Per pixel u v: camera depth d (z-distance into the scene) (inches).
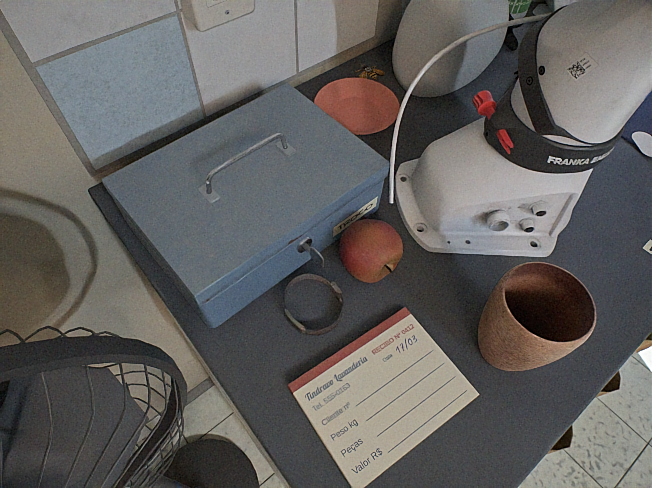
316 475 15.57
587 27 14.09
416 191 21.62
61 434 11.40
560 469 47.29
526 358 14.86
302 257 19.48
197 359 44.29
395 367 17.37
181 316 18.75
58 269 24.93
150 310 33.38
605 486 46.50
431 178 20.29
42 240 22.96
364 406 16.53
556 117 16.38
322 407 16.48
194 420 49.23
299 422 16.52
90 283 27.31
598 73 14.50
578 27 14.48
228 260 16.40
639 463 47.79
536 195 18.66
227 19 19.51
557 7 29.81
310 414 16.34
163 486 31.14
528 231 19.98
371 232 18.03
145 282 30.75
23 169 19.82
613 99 15.11
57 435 11.39
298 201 17.99
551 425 16.65
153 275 19.79
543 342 13.76
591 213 22.23
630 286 19.98
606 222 21.93
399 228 21.48
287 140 19.89
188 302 18.84
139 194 18.02
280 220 17.45
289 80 26.50
